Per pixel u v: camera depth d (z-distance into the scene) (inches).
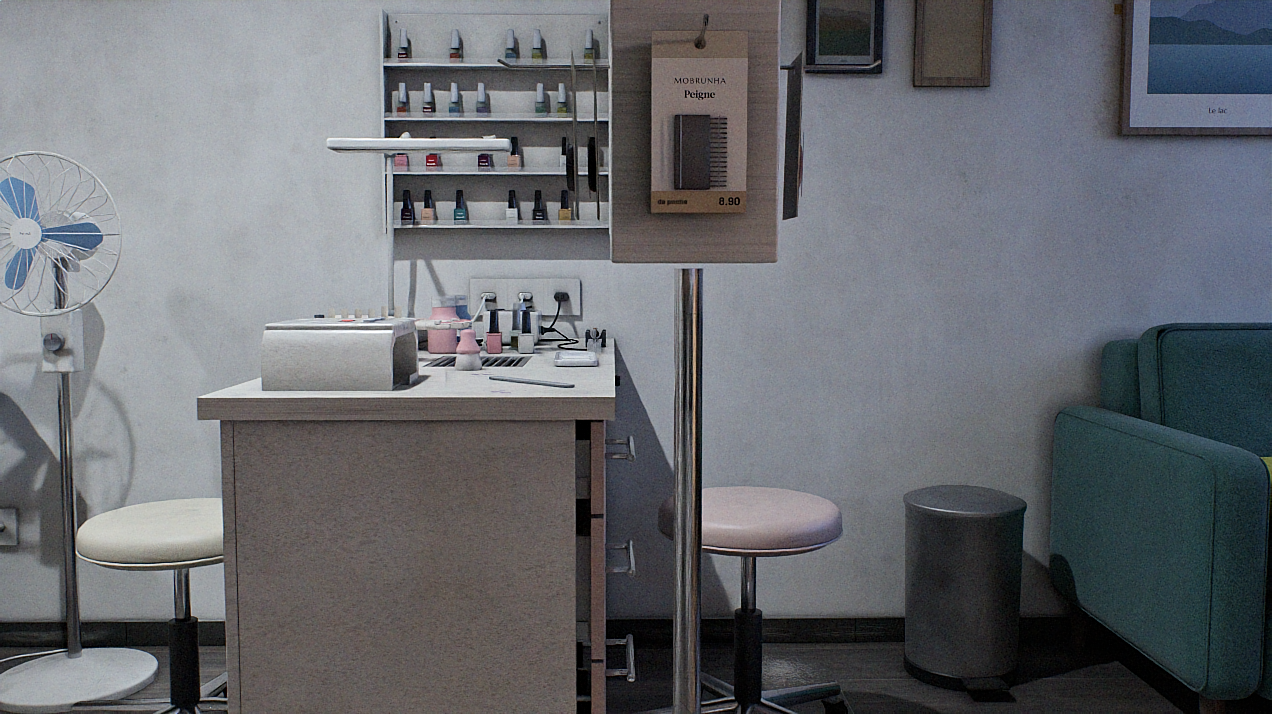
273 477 56.33
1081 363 103.98
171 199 101.37
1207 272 103.54
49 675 92.50
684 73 35.36
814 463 104.26
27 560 103.65
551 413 55.93
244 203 101.51
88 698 89.61
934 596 93.77
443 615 57.02
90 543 72.41
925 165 102.33
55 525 103.45
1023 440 104.44
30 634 103.79
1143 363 96.13
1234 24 100.97
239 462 56.24
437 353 83.39
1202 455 77.67
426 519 56.63
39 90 100.42
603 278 102.60
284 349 58.40
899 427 104.14
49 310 91.50
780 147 101.97
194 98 100.72
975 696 92.03
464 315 87.47
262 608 56.83
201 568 104.00
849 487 104.49
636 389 103.44
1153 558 83.45
